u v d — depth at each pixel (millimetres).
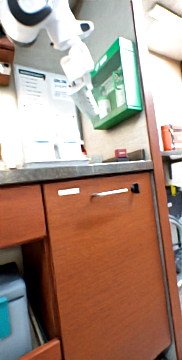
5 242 501
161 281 793
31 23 484
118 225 699
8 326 530
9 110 1077
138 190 726
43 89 1179
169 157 1260
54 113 1205
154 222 798
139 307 721
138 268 733
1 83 1045
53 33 534
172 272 808
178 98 1936
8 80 1026
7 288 556
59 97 1231
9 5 458
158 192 800
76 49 507
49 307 603
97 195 624
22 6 458
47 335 675
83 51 509
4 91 1071
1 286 571
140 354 707
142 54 813
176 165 1835
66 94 1259
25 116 1109
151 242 780
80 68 537
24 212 532
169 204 1419
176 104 1910
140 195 768
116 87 778
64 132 697
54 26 522
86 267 618
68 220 598
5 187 530
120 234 701
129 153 890
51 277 577
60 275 571
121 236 702
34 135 633
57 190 587
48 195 571
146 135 814
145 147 826
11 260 1015
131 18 820
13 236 512
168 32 1558
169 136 1306
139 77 815
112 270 670
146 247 764
